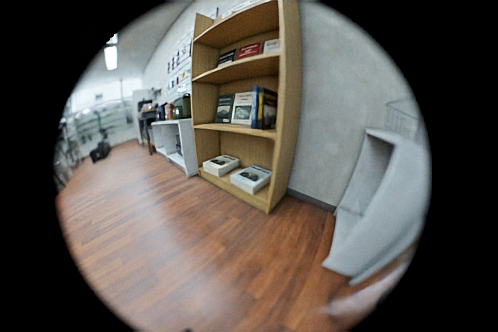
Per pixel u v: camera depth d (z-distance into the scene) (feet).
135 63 5.963
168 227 2.070
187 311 0.855
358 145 1.660
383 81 0.838
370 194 1.643
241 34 1.789
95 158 5.441
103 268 0.888
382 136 0.796
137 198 2.713
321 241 1.818
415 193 0.405
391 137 0.600
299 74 1.680
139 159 5.460
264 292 1.172
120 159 5.659
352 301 0.526
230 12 1.459
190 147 3.538
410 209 0.453
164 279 1.184
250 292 1.181
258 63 1.581
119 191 2.878
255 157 3.367
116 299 0.591
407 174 0.461
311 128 2.185
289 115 1.783
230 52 2.348
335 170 2.143
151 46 4.580
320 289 1.069
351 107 1.496
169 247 1.692
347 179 2.012
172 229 2.043
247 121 2.804
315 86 1.765
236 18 1.188
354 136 1.661
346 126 1.702
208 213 2.513
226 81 2.840
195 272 1.390
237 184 2.834
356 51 0.887
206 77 2.333
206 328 0.694
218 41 2.074
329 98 1.702
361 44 0.731
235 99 2.895
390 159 1.202
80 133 6.142
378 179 1.465
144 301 0.784
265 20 1.211
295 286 1.196
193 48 2.027
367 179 1.633
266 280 1.331
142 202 2.602
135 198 2.701
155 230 1.948
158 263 1.386
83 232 1.224
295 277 1.321
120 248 1.375
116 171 4.155
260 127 2.073
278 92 2.262
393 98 0.836
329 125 1.920
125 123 10.497
